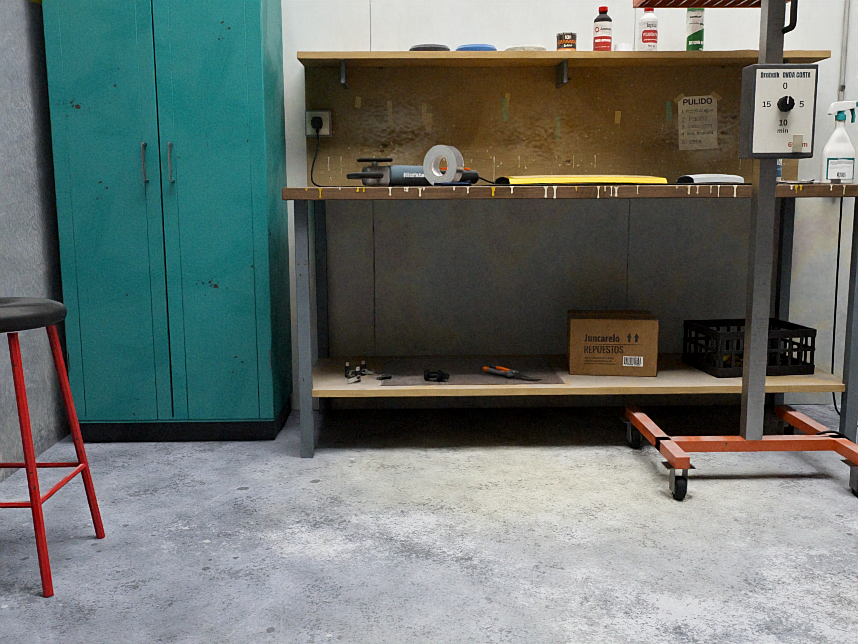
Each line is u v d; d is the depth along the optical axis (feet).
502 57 9.768
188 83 9.001
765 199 7.845
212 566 6.460
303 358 8.906
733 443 8.188
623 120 10.573
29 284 9.020
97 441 9.698
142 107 9.027
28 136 9.026
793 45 10.520
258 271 9.312
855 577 6.220
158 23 8.904
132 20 8.894
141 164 9.115
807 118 7.484
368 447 9.444
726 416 10.655
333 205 10.690
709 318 11.009
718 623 5.571
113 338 9.387
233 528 7.188
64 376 6.622
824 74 10.581
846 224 10.865
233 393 9.508
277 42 9.980
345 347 10.962
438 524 7.251
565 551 6.695
